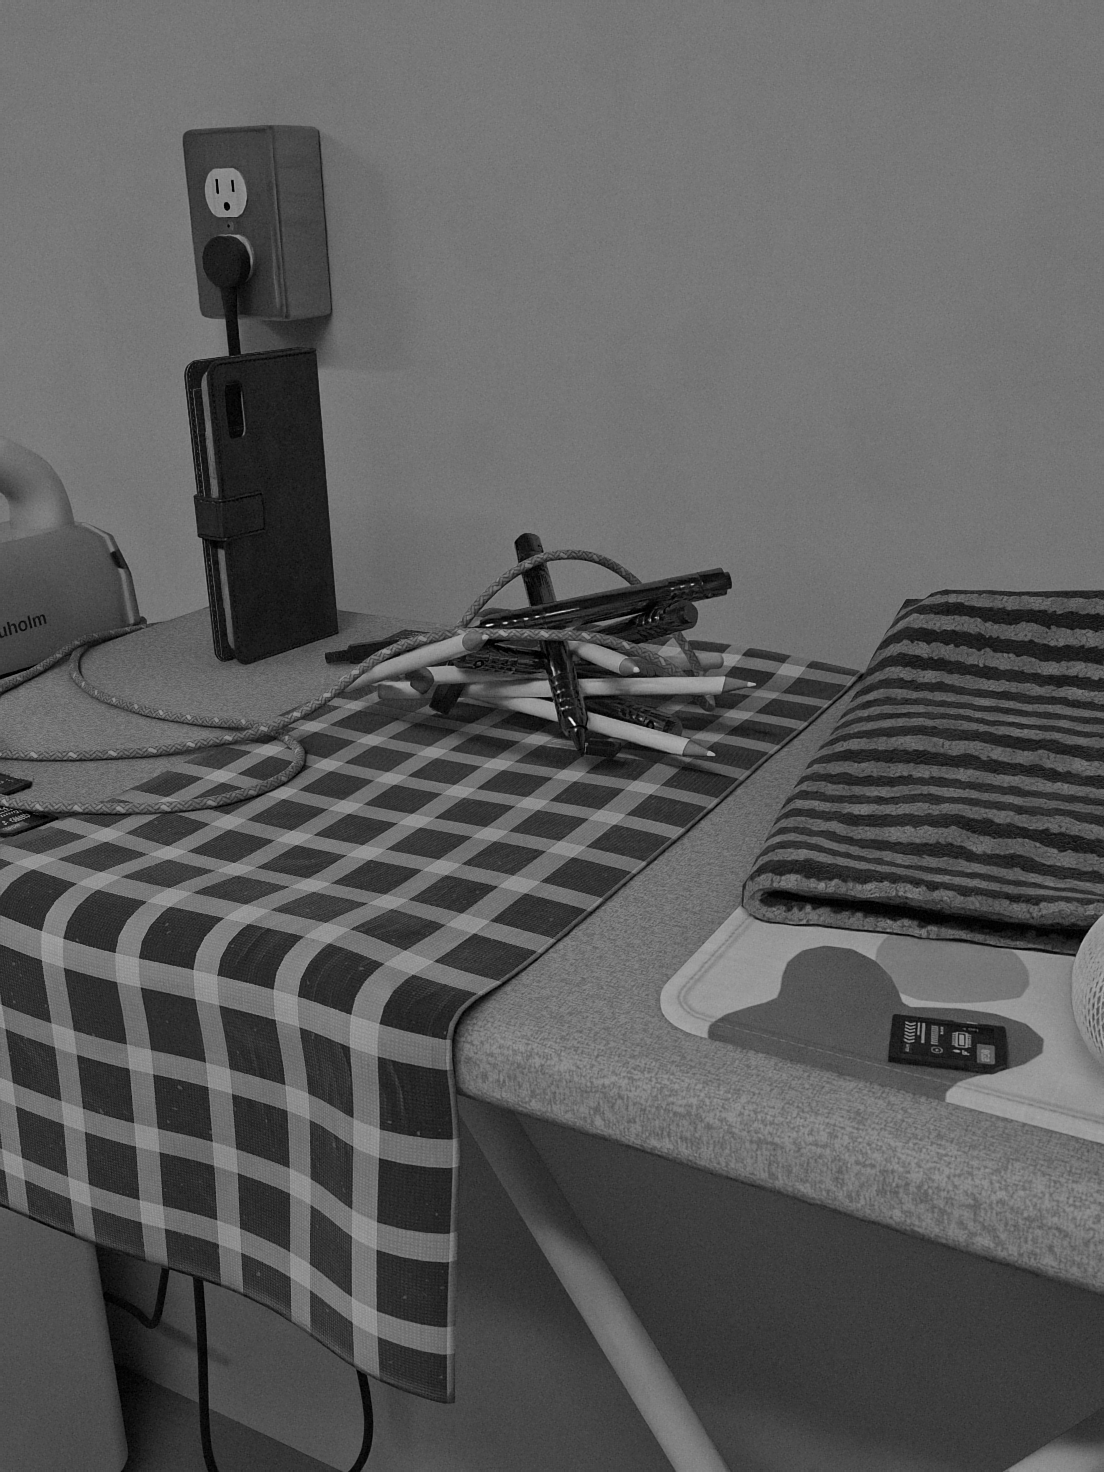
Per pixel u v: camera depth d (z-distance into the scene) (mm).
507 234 895
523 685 655
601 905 516
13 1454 1203
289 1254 509
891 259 788
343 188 942
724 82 803
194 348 1043
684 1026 437
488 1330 1213
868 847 507
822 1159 393
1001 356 776
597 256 871
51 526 869
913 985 454
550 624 636
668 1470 1160
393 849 558
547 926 498
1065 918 448
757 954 475
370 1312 483
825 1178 394
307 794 612
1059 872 485
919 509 823
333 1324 499
